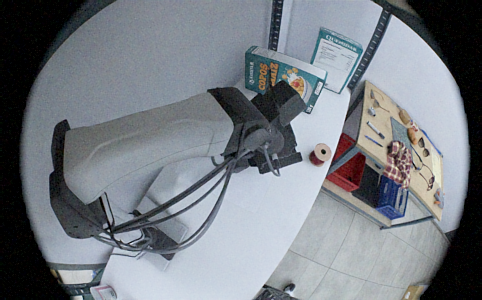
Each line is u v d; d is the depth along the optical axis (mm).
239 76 764
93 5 70
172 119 149
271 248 449
